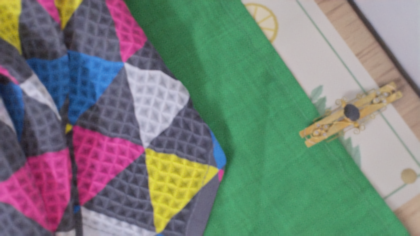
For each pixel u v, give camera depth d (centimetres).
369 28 53.1
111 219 48.5
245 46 51.5
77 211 48.6
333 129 49.7
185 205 48.7
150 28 51.7
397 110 50.6
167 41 51.5
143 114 49.4
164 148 49.4
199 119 49.3
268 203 49.0
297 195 49.2
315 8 52.2
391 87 50.5
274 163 49.6
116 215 48.5
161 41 51.5
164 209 48.7
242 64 51.2
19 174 45.7
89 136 49.7
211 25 51.8
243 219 48.8
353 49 51.6
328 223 48.7
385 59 51.4
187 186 48.9
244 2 52.3
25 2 47.0
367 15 52.4
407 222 48.9
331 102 50.7
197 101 50.6
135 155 49.5
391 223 48.5
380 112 50.1
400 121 50.4
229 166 49.6
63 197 47.4
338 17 52.1
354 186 49.3
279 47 51.6
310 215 48.9
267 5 52.2
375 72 51.2
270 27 51.9
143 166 49.3
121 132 49.7
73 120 49.7
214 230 48.6
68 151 47.8
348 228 48.6
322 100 50.7
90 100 49.7
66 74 48.5
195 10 52.0
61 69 48.4
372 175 49.6
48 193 47.3
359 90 50.9
